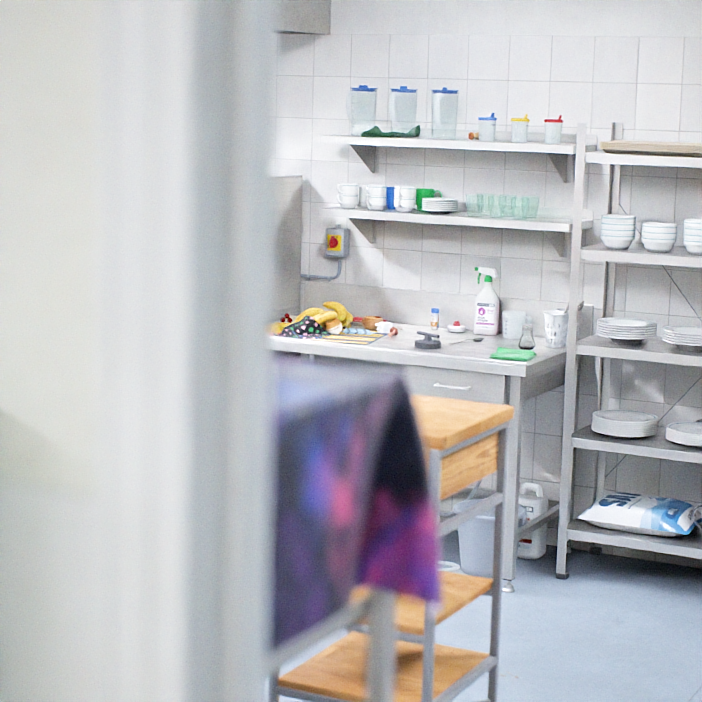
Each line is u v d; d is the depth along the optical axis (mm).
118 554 1183
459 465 4353
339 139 6706
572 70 6512
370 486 1838
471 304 6814
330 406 1696
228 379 1189
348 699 4368
